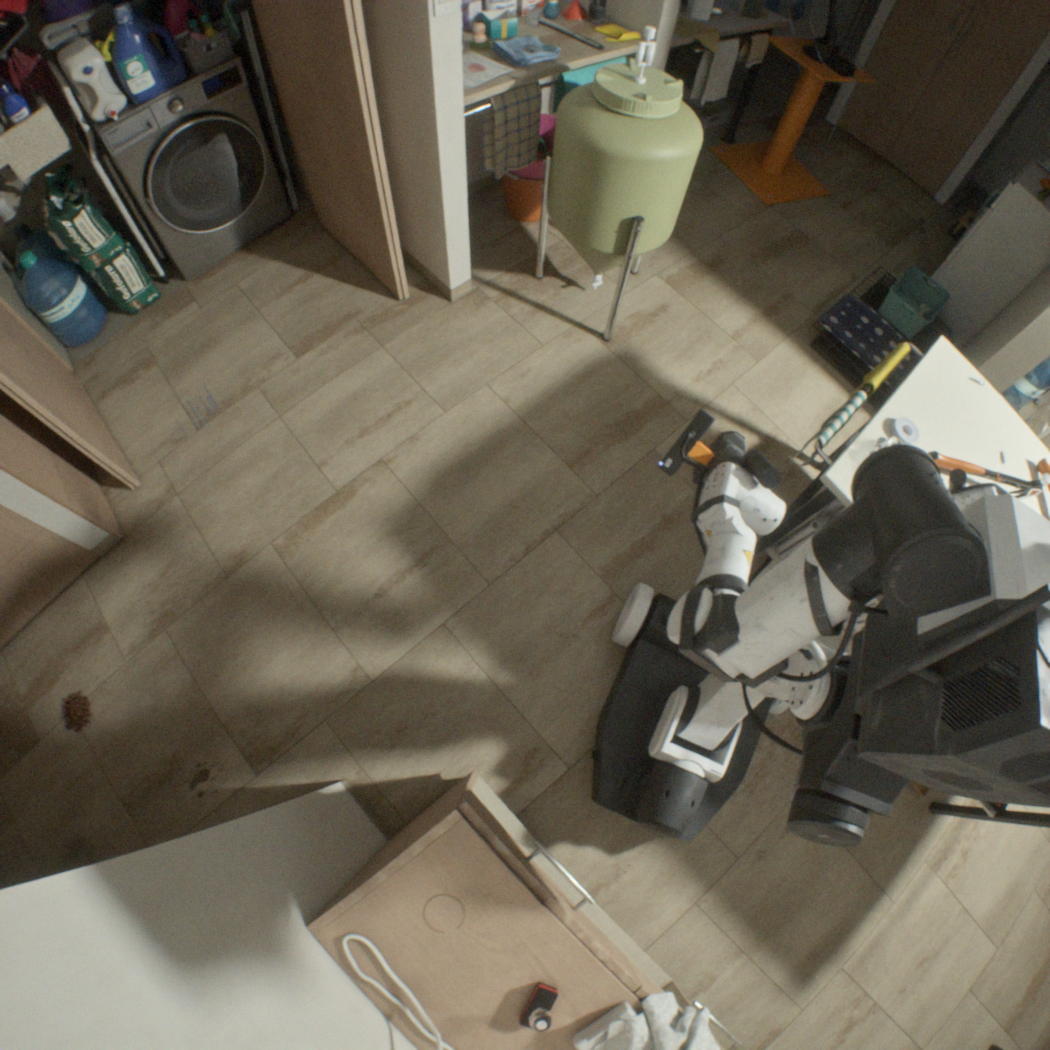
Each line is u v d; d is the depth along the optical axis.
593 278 2.083
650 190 1.446
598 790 1.424
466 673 1.672
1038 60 1.629
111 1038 0.309
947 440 1.151
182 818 1.467
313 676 1.644
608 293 2.189
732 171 2.565
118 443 1.877
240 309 2.101
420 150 1.531
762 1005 1.346
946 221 2.634
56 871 1.356
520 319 2.119
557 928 0.766
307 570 1.753
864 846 1.521
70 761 1.487
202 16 1.348
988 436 1.167
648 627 1.533
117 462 1.691
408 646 1.690
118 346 2.031
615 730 1.473
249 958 0.570
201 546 1.760
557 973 0.741
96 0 1.104
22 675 1.564
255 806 1.501
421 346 2.057
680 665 1.539
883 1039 1.282
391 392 1.983
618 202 1.492
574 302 2.163
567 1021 0.713
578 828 1.534
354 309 2.110
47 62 1.237
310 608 1.713
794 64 3.168
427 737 1.604
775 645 0.547
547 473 1.902
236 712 1.591
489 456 1.913
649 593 1.591
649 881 1.485
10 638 1.589
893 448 0.470
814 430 2.022
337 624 1.701
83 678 1.583
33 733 1.502
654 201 1.491
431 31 1.093
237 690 1.614
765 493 0.790
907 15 1.996
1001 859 1.489
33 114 1.251
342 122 1.449
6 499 1.234
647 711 1.493
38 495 1.323
